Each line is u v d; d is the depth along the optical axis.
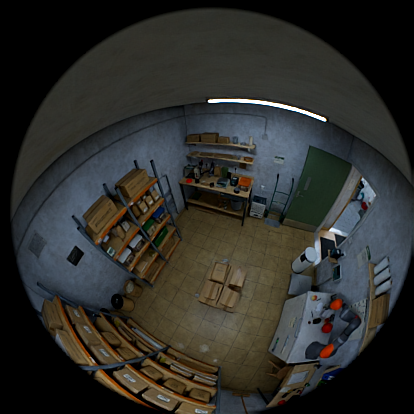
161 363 0.768
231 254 2.598
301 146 1.850
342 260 1.241
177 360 0.933
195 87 0.403
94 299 1.158
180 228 3.137
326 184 1.821
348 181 1.513
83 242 1.090
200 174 2.827
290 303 1.492
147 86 0.221
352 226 2.600
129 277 2.027
